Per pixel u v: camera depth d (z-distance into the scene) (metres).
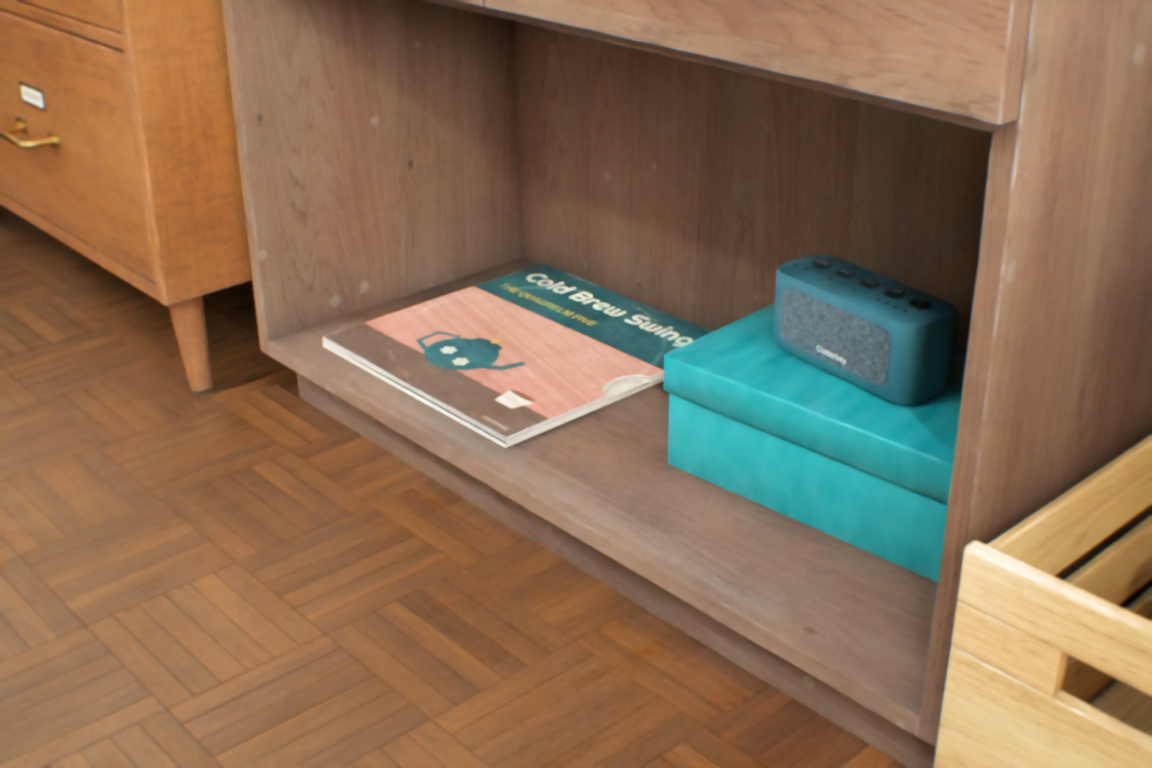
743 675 1.146
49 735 1.085
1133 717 1.072
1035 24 0.739
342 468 1.463
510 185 1.706
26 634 1.205
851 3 0.798
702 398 1.219
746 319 1.303
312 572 1.290
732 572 1.124
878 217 1.314
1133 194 0.883
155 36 1.413
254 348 1.737
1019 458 0.893
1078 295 0.875
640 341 1.493
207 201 1.517
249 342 1.753
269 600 1.250
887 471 1.100
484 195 1.683
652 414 1.372
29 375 1.677
